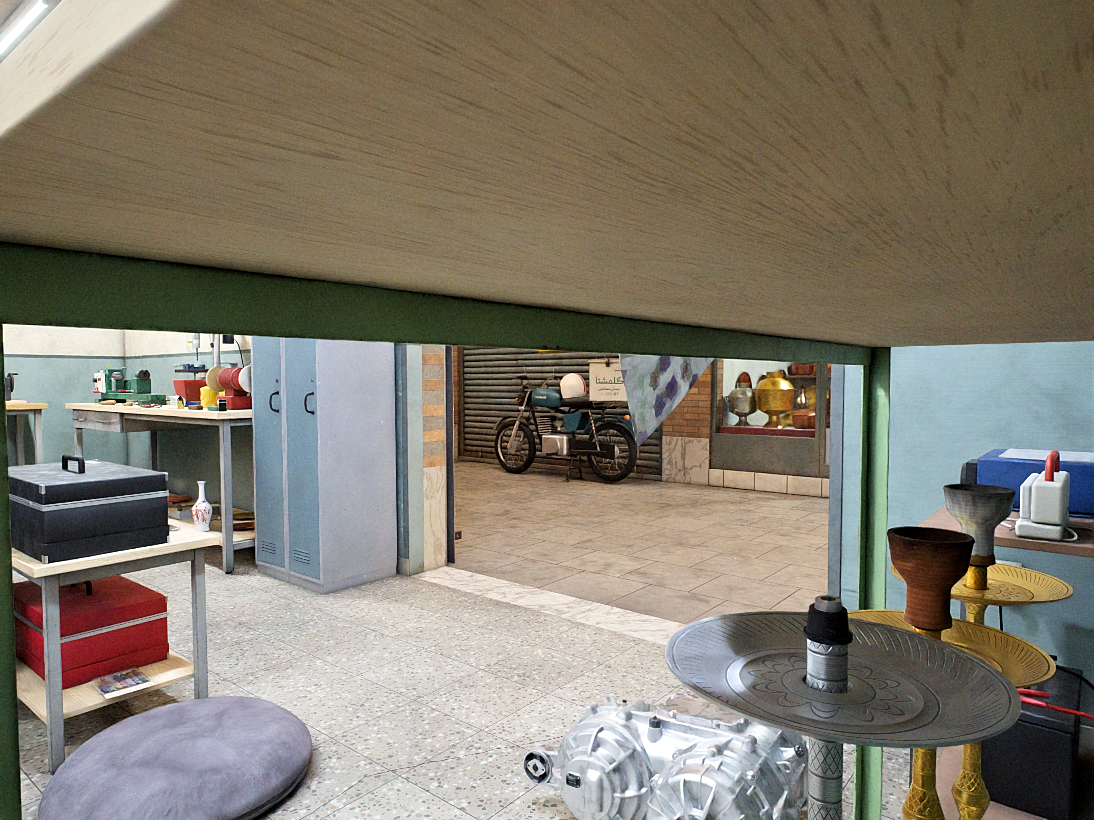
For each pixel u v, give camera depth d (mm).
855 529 2211
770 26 101
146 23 101
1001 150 157
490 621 2930
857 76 118
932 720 390
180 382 4624
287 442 3436
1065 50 109
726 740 1437
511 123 139
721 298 443
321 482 3270
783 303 474
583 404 6795
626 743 1507
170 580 3544
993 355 1959
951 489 891
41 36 129
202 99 127
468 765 1837
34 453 5385
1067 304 485
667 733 1526
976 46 107
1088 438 1833
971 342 997
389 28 101
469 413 8700
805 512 5299
